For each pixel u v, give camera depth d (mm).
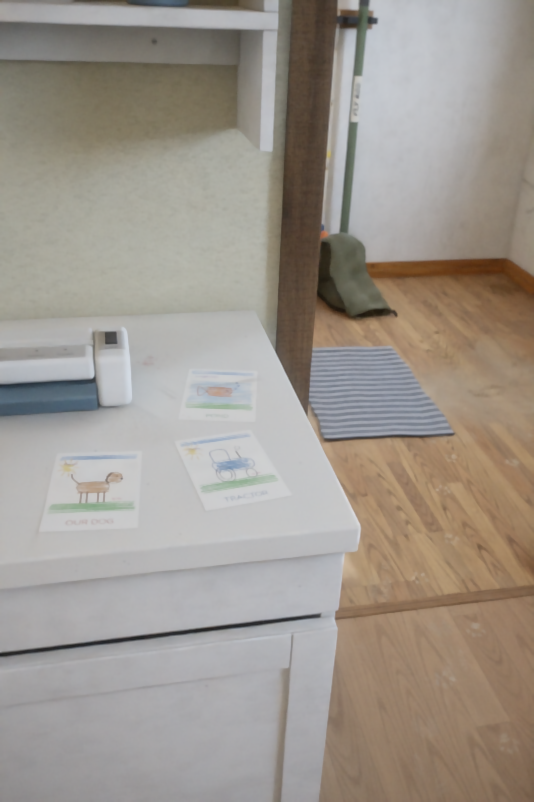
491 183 4064
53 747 894
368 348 3339
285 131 1191
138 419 978
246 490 850
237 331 1236
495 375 3174
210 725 931
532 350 3411
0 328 1211
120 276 1251
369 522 2271
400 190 3980
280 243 1269
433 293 4003
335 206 3952
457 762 1578
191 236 1242
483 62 3748
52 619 800
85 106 1117
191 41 1082
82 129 1131
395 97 3744
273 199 1240
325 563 840
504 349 3409
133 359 1131
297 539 793
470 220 4143
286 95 1166
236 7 1039
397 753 1591
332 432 2700
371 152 3853
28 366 942
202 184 1205
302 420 992
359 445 2649
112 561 759
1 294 1226
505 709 1699
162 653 850
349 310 3629
